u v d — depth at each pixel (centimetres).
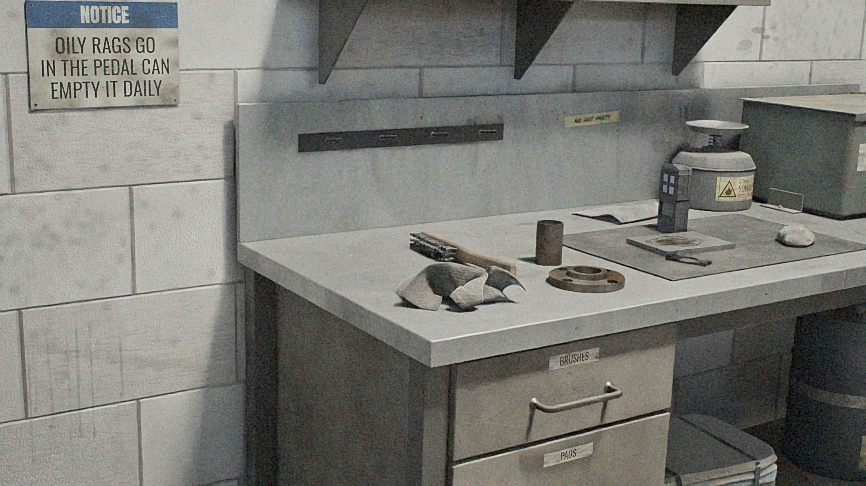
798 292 194.7
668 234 218.4
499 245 211.0
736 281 189.5
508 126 235.4
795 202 252.6
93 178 193.0
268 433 214.1
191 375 211.0
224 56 201.5
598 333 169.9
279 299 207.6
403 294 168.1
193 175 202.9
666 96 258.8
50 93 185.4
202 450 215.5
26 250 189.2
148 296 203.0
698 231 226.8
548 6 225.5
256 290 206.3
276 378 212.5
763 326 301.4
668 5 258.3
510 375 164.3
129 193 197.5
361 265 192.9
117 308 200.2
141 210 198.9
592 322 168.7
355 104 214.1
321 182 213.6
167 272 204.1
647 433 183.4
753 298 188.3
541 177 243.2
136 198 197.9
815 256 208.1
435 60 226.3
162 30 193.7
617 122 252.0
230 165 206.5
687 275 191.0
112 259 197.8
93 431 202.4
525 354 165.0
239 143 202.7
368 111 216.0
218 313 211.4
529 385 166.8
